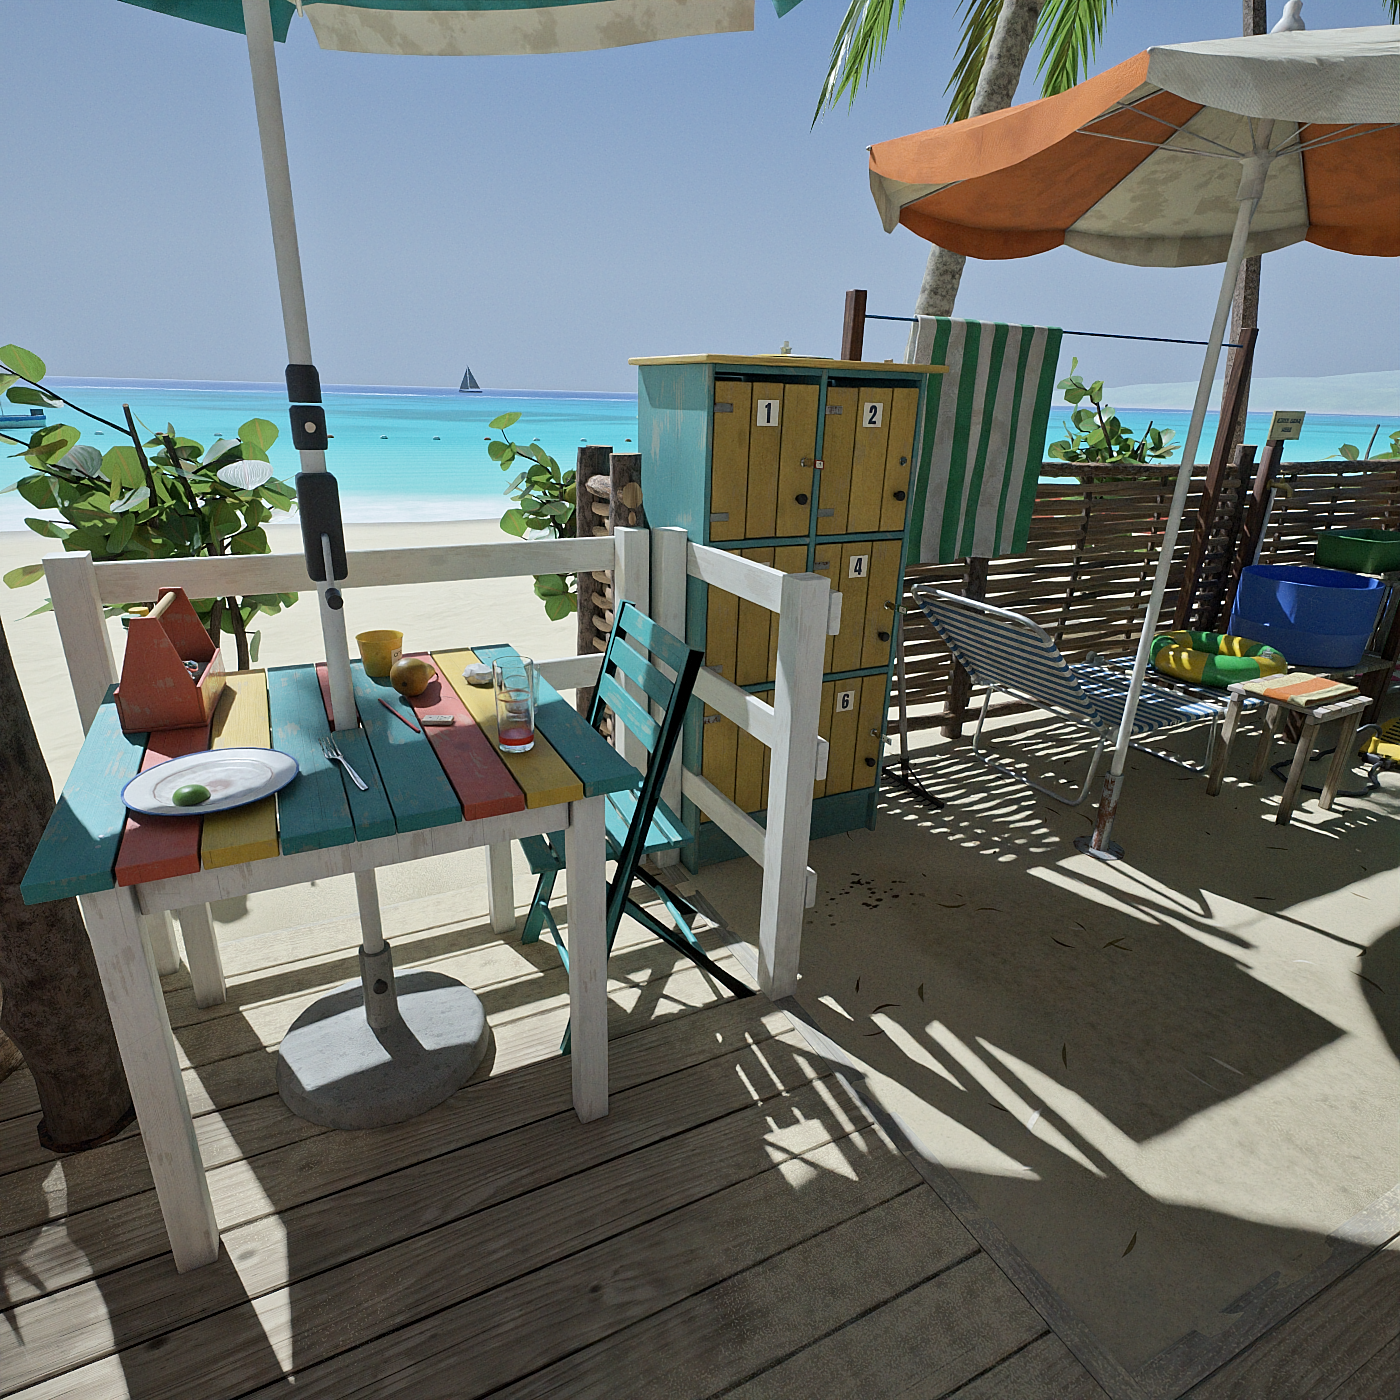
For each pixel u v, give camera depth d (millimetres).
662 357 2094
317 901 2264
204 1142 1533
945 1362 1216
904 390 2218
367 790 1254
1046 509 3335
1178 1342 1250
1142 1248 1392
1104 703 3038
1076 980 2033
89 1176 1462
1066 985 2015
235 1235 1368
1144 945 2175
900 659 2801
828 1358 1217
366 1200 1433
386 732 1466
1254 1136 1613
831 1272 1337
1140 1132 1609
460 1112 1612
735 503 2103
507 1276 1317
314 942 2089
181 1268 1302
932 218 2597
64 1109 1485
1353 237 2534
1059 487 3306
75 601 1648
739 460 2069
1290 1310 1299
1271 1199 1481
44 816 1353
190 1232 1289
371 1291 1289
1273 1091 1720
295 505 3251
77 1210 1404
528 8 1875
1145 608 3776
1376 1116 1664
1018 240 2764
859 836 2672
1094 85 1409
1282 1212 1459
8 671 1277
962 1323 1268
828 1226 1413
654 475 2299
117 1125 1549
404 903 2257
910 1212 1439
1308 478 4058
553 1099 1647
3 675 1264
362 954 1645
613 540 2185
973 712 3479
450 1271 1322
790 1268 1341
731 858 2512
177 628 1606
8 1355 1192
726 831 2183
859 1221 1421
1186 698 3101
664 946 2112
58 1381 1162
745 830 2086
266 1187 1451
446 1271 1321
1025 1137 1592
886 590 2410
